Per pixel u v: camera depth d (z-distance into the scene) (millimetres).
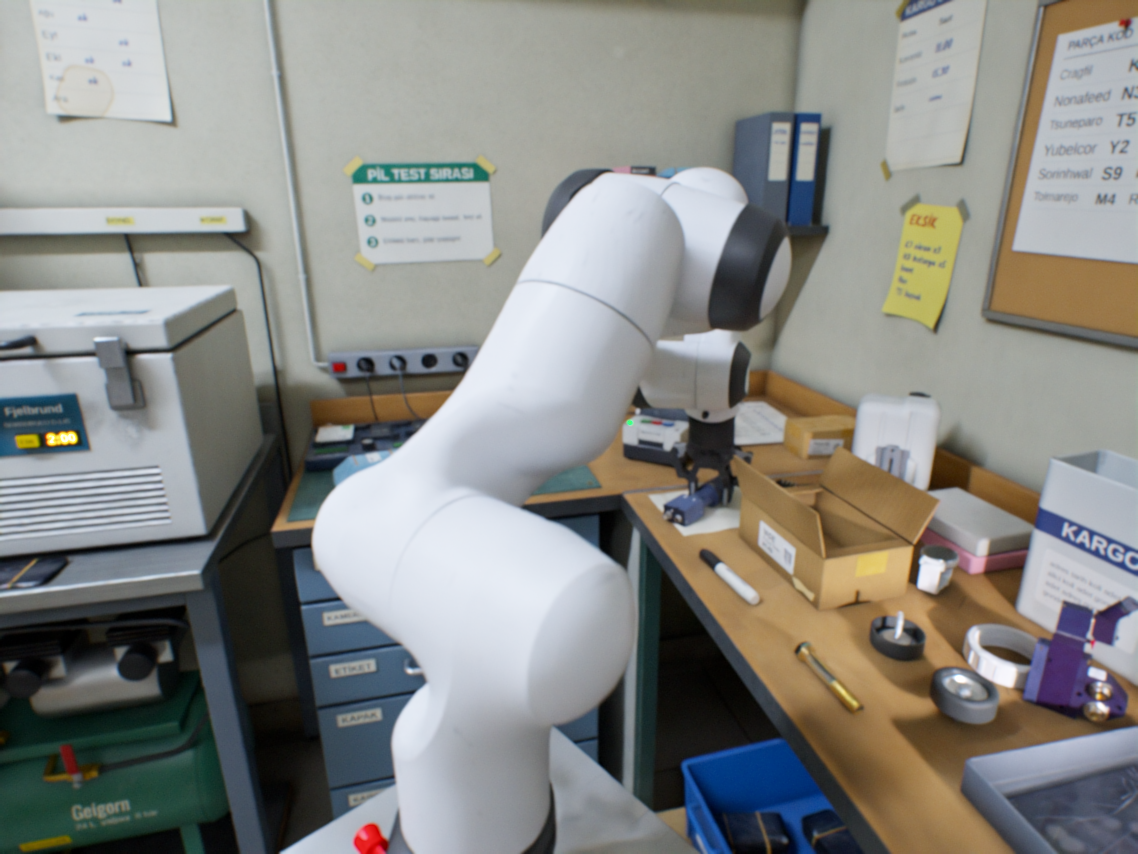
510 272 1595
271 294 1483
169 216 1362
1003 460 1126
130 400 945
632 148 1576
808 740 661
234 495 1219
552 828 493
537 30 1452
